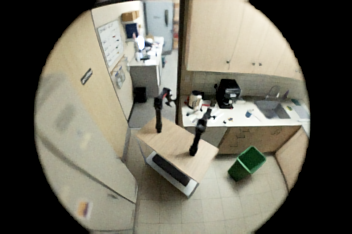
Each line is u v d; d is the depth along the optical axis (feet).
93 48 3.915
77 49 3.028
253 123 4.935
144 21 14.727
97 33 4.597
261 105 6.182
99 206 2.389
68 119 1.714
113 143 5.376
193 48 3.667
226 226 4.773
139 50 10.813
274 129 5.239
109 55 5.748
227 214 5.119
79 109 1.968
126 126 7.501
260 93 6.092
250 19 2.954
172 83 12.584
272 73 4.191
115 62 6.574
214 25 3.169
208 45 3.590
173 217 5.110
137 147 7.552
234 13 2.892
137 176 6.364
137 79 9.607
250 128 5.141
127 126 7.709
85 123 2.132
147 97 10.934
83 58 3.353
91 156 2.283
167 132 4.801
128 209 4.164
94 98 4.006
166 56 17.700
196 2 2.759
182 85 5.813
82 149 2.027
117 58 6.807
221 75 5.397
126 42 8.062
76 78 3.053
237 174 5.766
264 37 3.284
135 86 10.079
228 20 3.046
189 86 5.857
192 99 5.206
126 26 7.457
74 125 1.846
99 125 4.256
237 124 4.898
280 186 5.750
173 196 5.728
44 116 1.273
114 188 3.204
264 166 6.631
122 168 3.861
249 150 5.985
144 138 4.607
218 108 5.545
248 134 5.477
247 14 2.861
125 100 8.281
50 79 1.448
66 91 1.657
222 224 4.845
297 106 5.768
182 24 3.935
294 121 5.015
